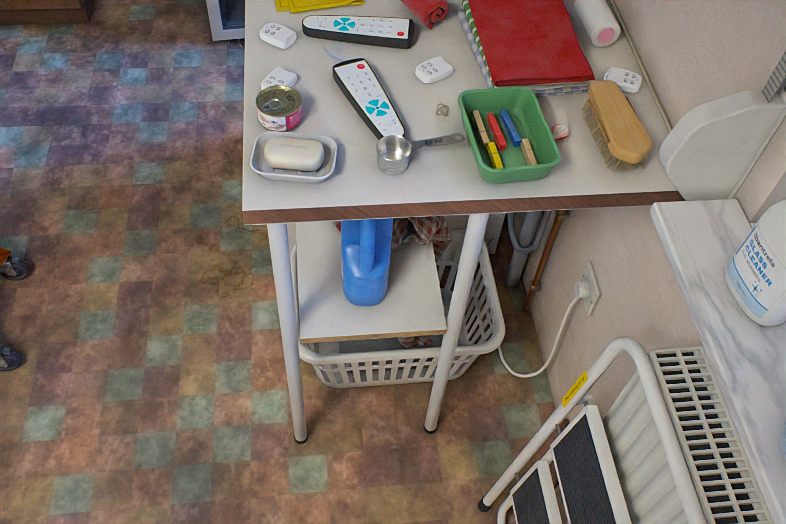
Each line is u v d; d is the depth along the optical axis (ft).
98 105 8.052
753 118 3.042
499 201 3.643
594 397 5.321
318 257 4.903
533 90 4.039
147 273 6.804
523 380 6.359
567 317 5.801
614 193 3.689
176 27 8.898
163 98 8.168
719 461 3.235
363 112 3.837
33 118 7.887
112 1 9.128
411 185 3.648
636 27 4.337
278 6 4.418
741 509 3.142
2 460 5.722
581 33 4.431
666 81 4.014
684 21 3.792
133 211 7.220
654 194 3.726
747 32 3.262
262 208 3.514
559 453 4.304
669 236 3.236
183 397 6.106
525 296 6.871
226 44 8.761
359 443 5.952
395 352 5.524
